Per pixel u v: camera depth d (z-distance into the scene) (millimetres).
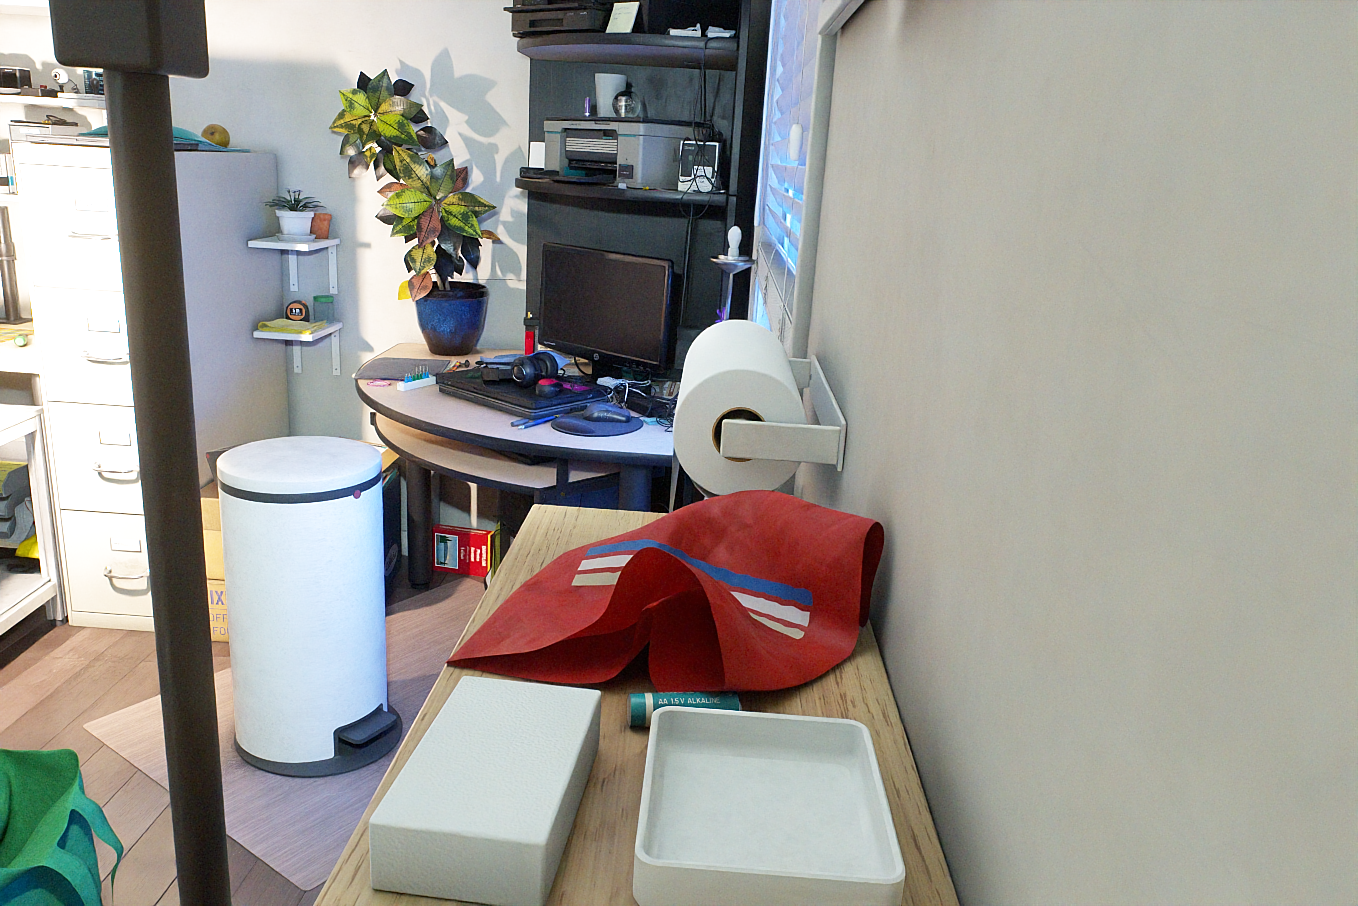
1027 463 317
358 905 335
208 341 2814
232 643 2274
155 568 343
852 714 470
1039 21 336
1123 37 263
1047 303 309
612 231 3116
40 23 3104
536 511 708
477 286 3217
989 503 356
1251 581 185
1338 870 155
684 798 395
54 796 1846
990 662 342
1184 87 226
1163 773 214
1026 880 292
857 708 476
